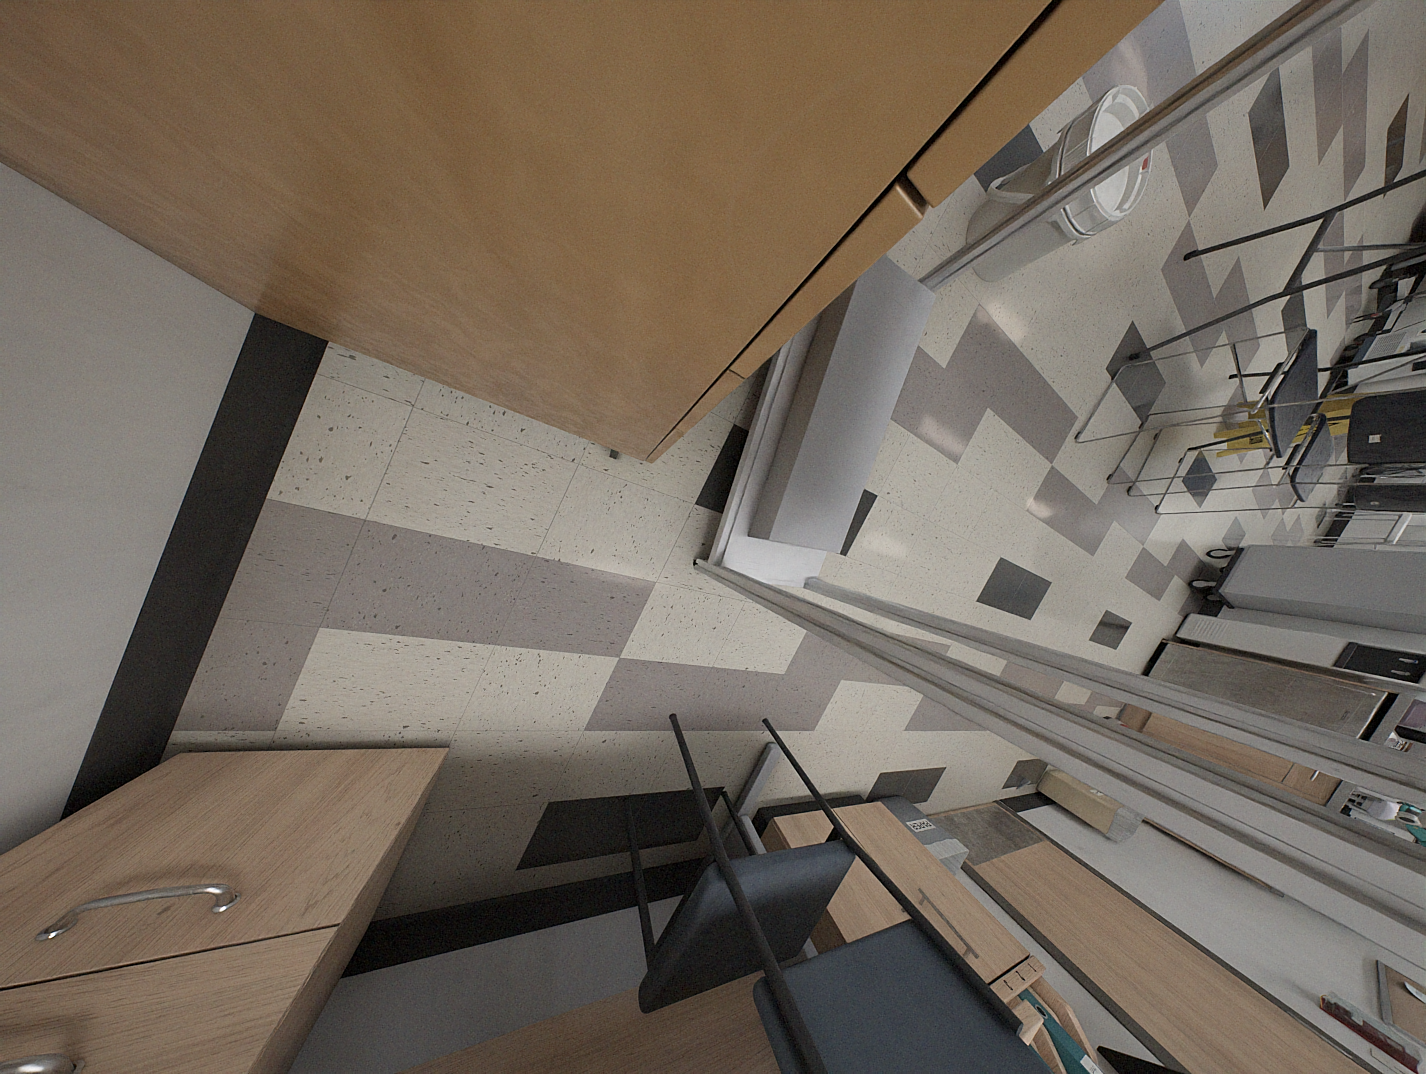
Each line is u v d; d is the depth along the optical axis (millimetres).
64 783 459
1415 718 1846
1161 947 1357
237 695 585
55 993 311
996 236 601
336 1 101
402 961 734
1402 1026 1307
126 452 372
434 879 812
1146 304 1379
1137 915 1496
